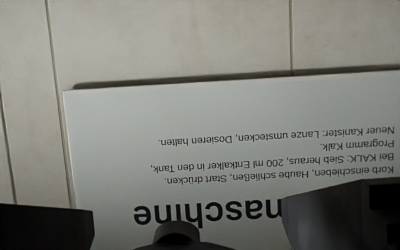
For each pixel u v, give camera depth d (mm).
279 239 427
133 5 396
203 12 396
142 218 426
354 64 402
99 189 421
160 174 417
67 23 400
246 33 399
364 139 407
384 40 397
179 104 404
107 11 398
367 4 392
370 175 413
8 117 418
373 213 115
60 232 160
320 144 408
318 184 416
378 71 396
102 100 405
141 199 422
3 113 419
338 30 396
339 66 402
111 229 428
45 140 421
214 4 395
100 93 404
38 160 425
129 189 421
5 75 410
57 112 416
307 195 160
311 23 396
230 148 411
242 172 415
